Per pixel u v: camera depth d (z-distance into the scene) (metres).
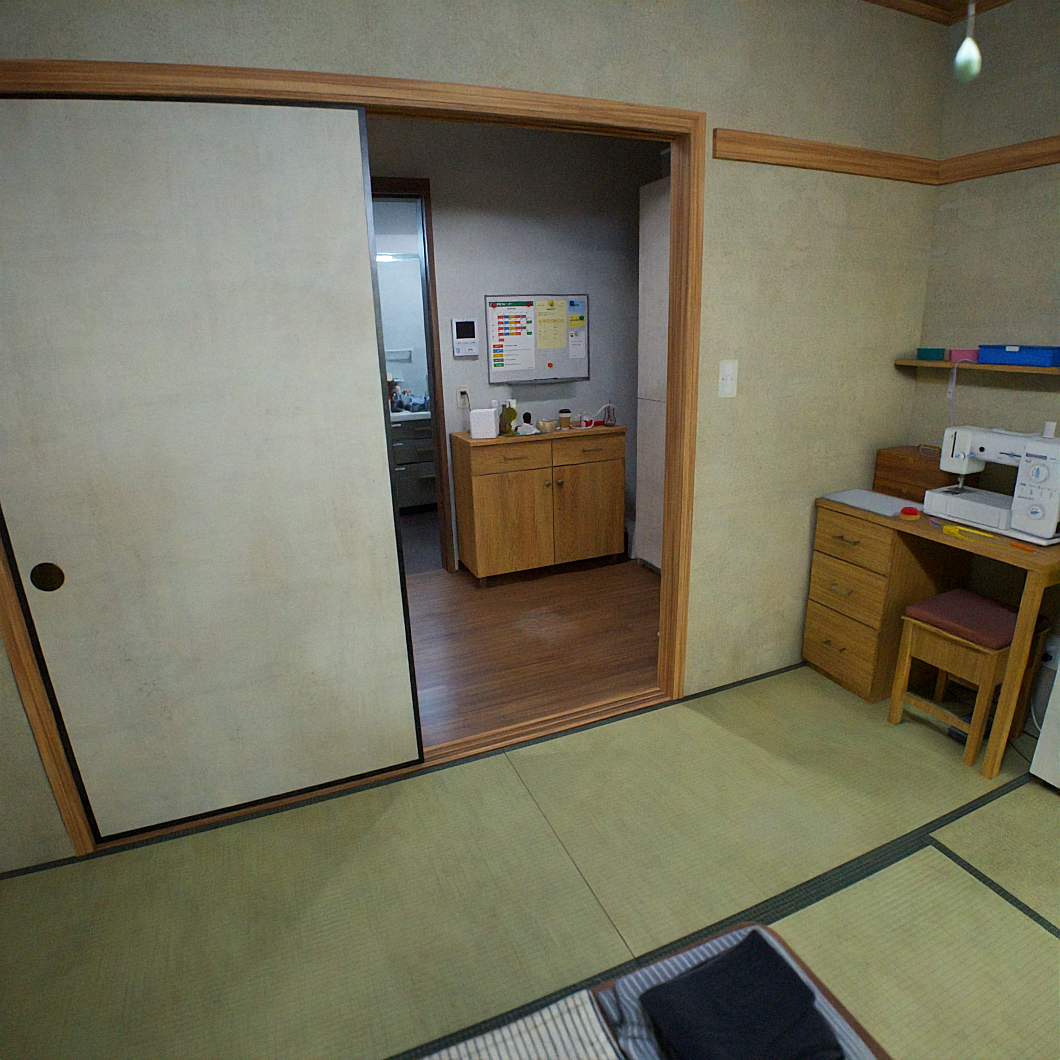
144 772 1.722
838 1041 0.813
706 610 2.306
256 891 1.572
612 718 2.263
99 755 1.664
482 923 1.473
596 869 1.618
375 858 1.675
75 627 1.560
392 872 1.628
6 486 1.423
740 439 2.157
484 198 3.248
